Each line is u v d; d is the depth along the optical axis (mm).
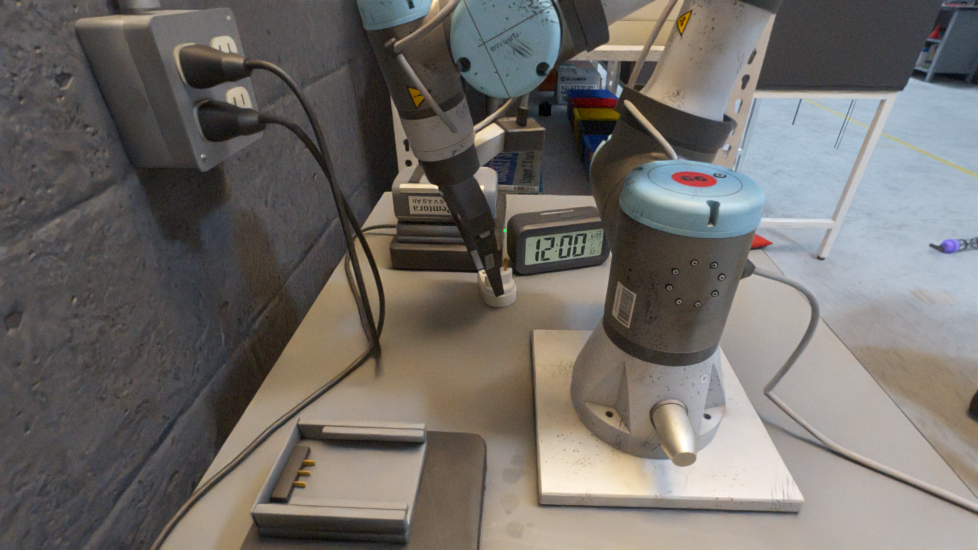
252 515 290
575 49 286
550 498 351
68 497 318
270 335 576
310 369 479
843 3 1822
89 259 328
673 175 322
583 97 1521
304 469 332
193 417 440
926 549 331
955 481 375
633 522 346
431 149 431
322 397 448
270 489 310
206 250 452
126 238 359
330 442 351
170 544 332
